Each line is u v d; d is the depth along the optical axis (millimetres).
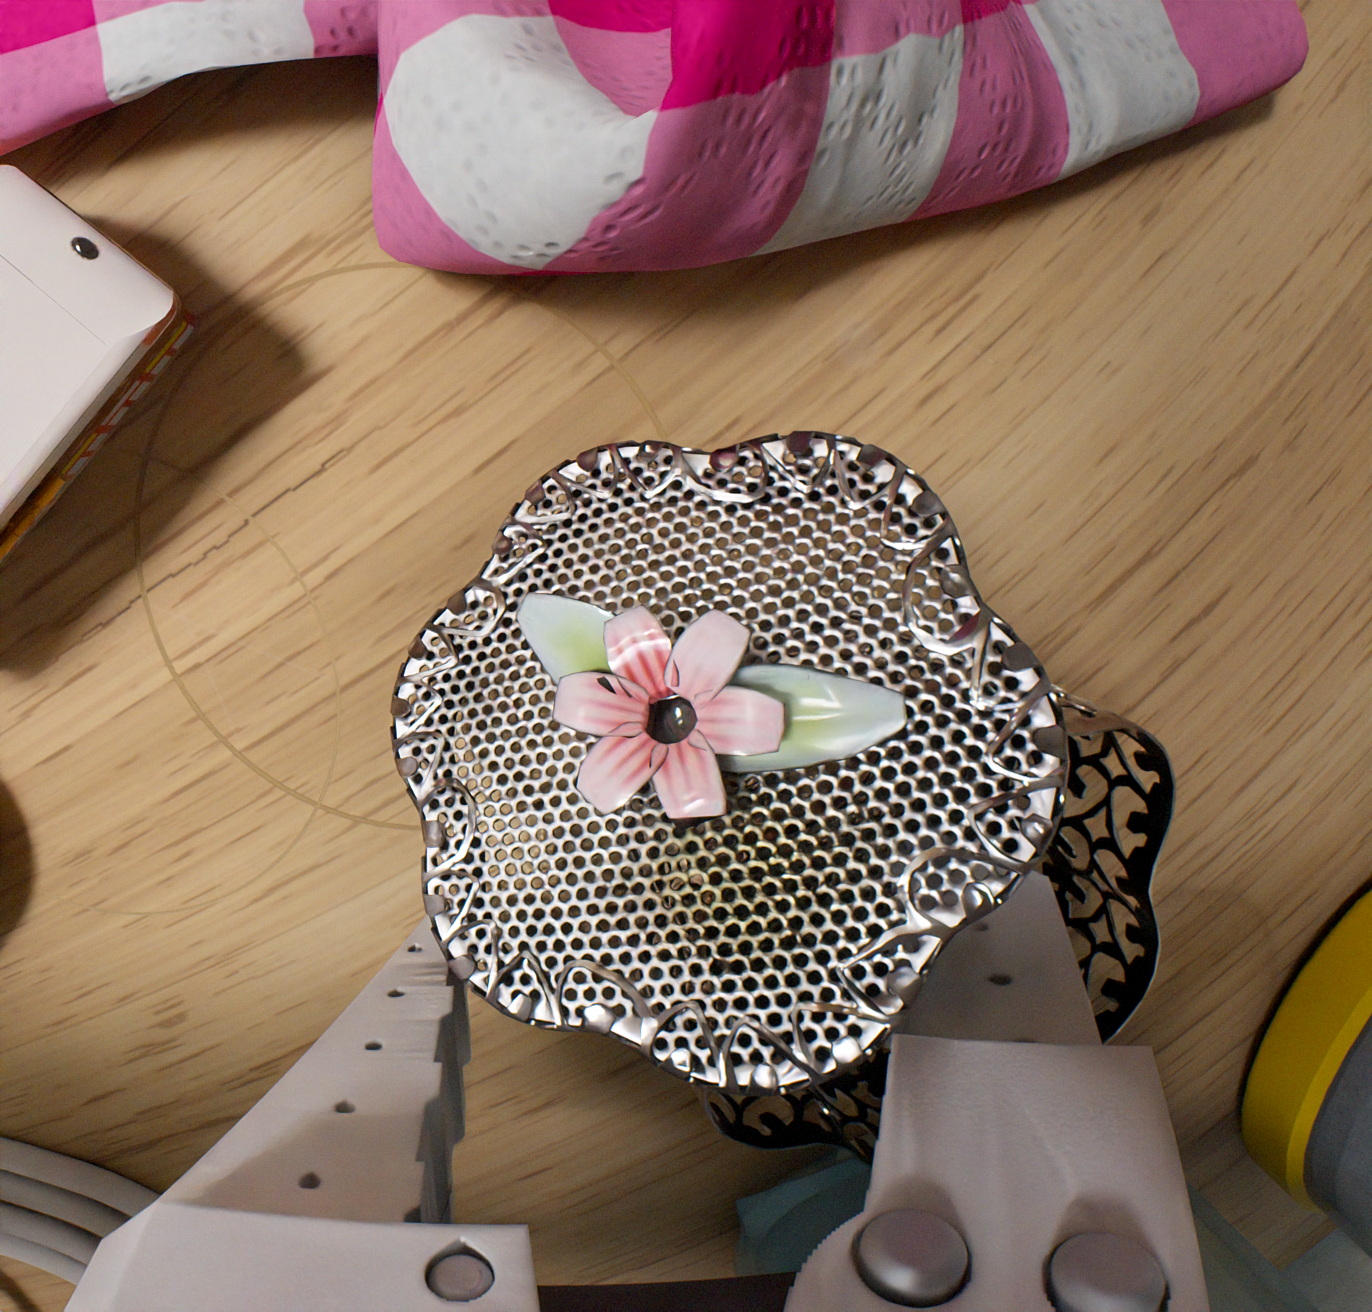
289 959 115
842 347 84
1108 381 69
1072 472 72
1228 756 60
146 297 92
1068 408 72
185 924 121
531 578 86
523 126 67
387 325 106
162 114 114
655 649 65
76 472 119
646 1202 95
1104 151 59
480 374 102
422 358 105
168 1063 123
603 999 61
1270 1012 52
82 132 119
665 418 94
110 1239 51
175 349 111
